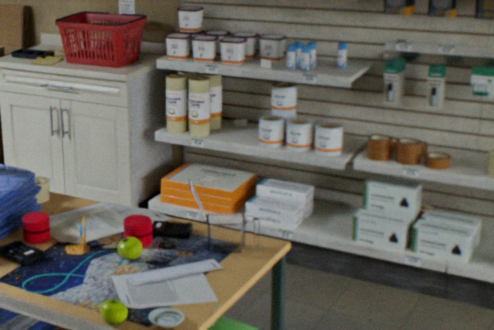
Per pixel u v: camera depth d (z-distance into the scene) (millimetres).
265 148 4237
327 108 4348
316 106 4379
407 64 4056
